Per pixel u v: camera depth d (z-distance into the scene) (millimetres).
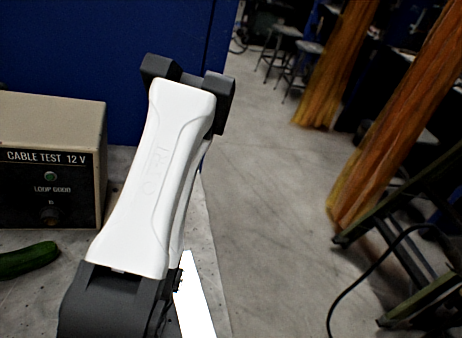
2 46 733
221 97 310
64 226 636
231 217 2042
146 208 272
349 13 3756
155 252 264
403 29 2789
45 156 522
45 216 577
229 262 1772
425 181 1707
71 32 743
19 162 520
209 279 646
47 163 532
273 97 3679
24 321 506
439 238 1121
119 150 886
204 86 304
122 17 744
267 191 2335
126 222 267
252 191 2292
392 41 2844
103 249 260
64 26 732
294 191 2415
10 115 546
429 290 1488
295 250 1961
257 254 1864
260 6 4761
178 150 291
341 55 4282
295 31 3797
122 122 924
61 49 763
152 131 292
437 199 1589
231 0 770
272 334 1517
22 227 615
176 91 303
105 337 249
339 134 3362
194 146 314
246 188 2301
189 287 606
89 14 727
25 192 561
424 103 3413
